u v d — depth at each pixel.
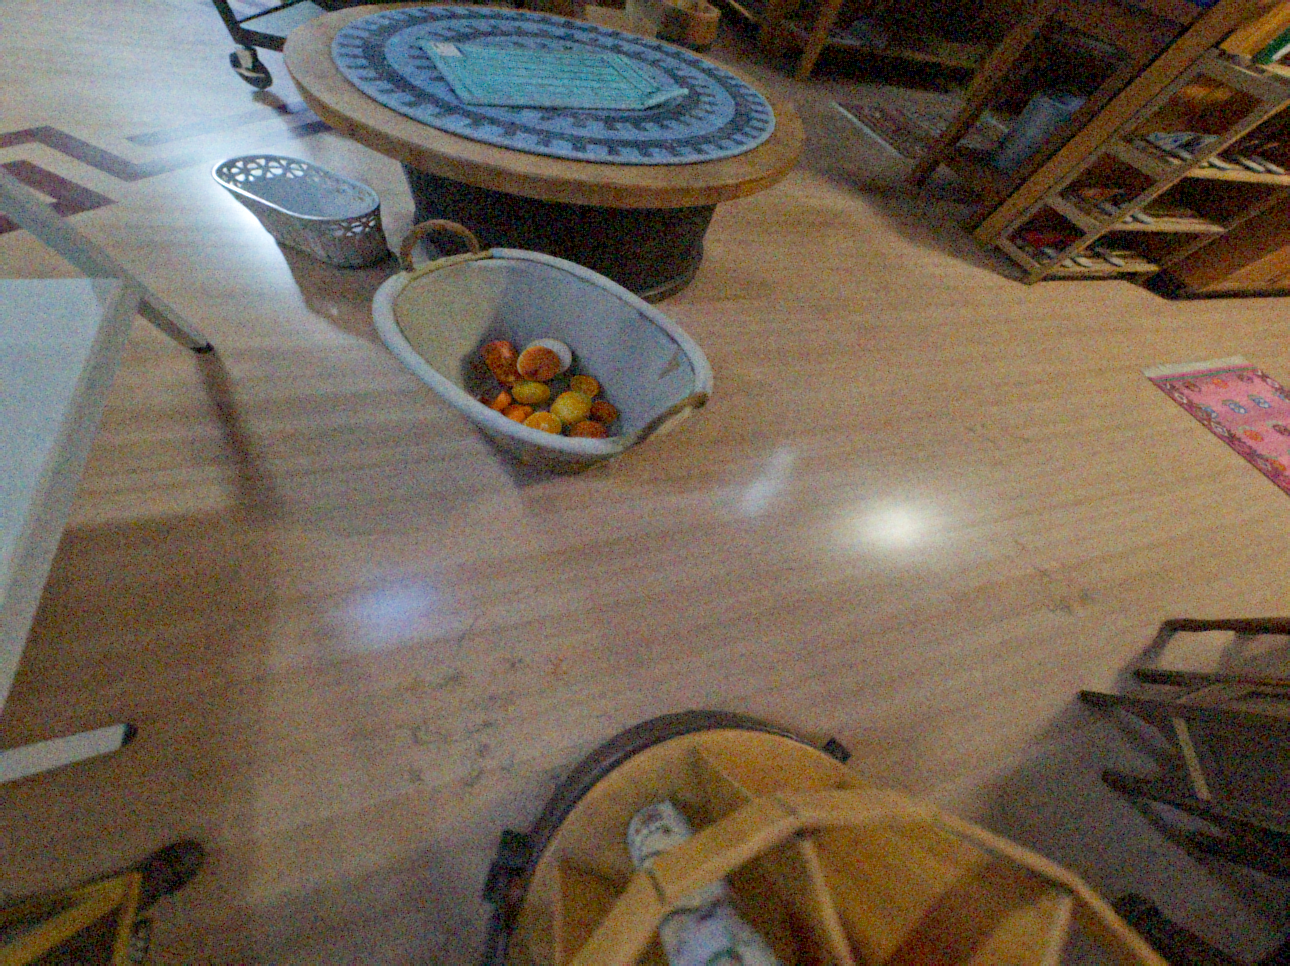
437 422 0.936
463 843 0.587
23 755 0.467
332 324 1.036
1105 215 1.496
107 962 0.415
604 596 0.794
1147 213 1.598
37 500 0.537
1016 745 0.770
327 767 0.606
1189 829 0.742
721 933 0.316
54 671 0.615
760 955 0.292
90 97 1.374
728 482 0.974
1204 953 0.587
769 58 2.814
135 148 1.273
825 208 1.785
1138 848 0.714
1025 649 0.872
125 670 0.628
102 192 1.152
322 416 0.900
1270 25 1.169
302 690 0.648
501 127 0.770
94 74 1.448
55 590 0.666
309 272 1.116
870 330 1.375
